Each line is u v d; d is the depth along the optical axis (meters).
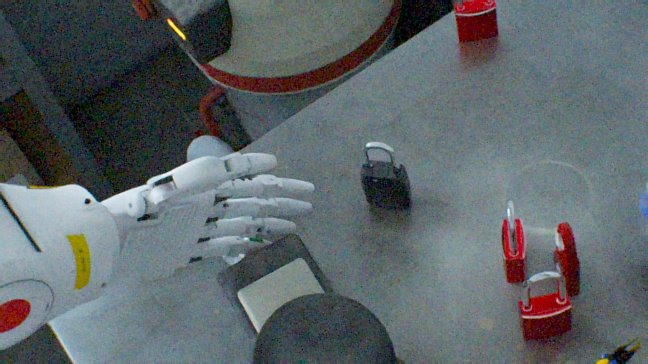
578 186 0.917
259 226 0.829
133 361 0.900
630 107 0.954
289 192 0.815
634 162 0.920
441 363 0.847
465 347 0.852
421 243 0.914
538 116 0.967
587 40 1.006
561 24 1.023
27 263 0.637
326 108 1.018
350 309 0.723
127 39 2.292
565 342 0.838
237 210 0.801
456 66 1.018
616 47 0.995
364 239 0.926
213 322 0.907
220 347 0.892
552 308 0.813
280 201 0.825
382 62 1.038
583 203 0.907
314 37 1.255
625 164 0.921
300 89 1.311
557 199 0.914
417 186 0.948
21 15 2.099
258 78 1.298
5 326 0.653
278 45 1.255
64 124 1.845
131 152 2.223
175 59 2.352
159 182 0.707
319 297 0.736
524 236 0.856
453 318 0.868
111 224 0.714
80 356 0.912
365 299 0.893
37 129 2.117
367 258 0.915
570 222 0.899
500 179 0.936
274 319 0.732
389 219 0.933
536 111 0.970
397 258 0.910
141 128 2.256
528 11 1.040
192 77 2.312
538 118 0.966
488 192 0.930
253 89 1.319
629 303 0.847
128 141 2.242
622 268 0.866
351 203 0.950
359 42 1.293
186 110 1.635
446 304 0.876
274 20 1.236
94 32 2.229
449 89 1.003
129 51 2.317
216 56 1.269
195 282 0.933
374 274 0.905
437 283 0.889
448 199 0.934
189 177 0.706
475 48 1.026
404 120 0.992
